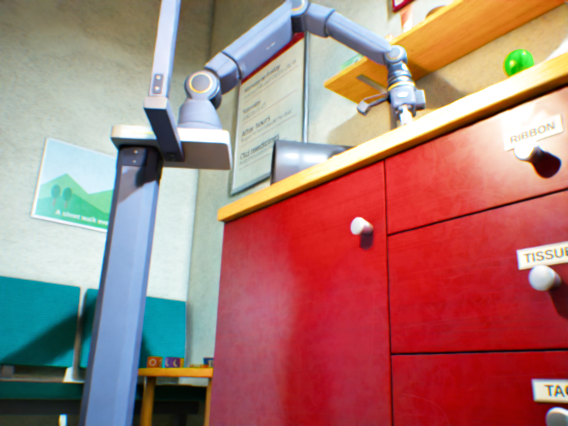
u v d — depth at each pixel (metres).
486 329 0.700
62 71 2.419
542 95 0.711
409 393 0.775
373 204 0.925
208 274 2.431
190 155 1.179
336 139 1.889
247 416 1.082
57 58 2.418
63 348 2.059
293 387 0.987
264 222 1.195
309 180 1.060
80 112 2.429
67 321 2.108
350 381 0.875
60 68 2.416
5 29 2.295
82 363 2.084
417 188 0.851
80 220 2.304
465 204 0.771
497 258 0.710
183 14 2.957
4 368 1.917
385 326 0.841
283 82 2.255
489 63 1.425
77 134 2.395
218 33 2.971
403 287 0.829
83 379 2.167
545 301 0.645
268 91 2.342
